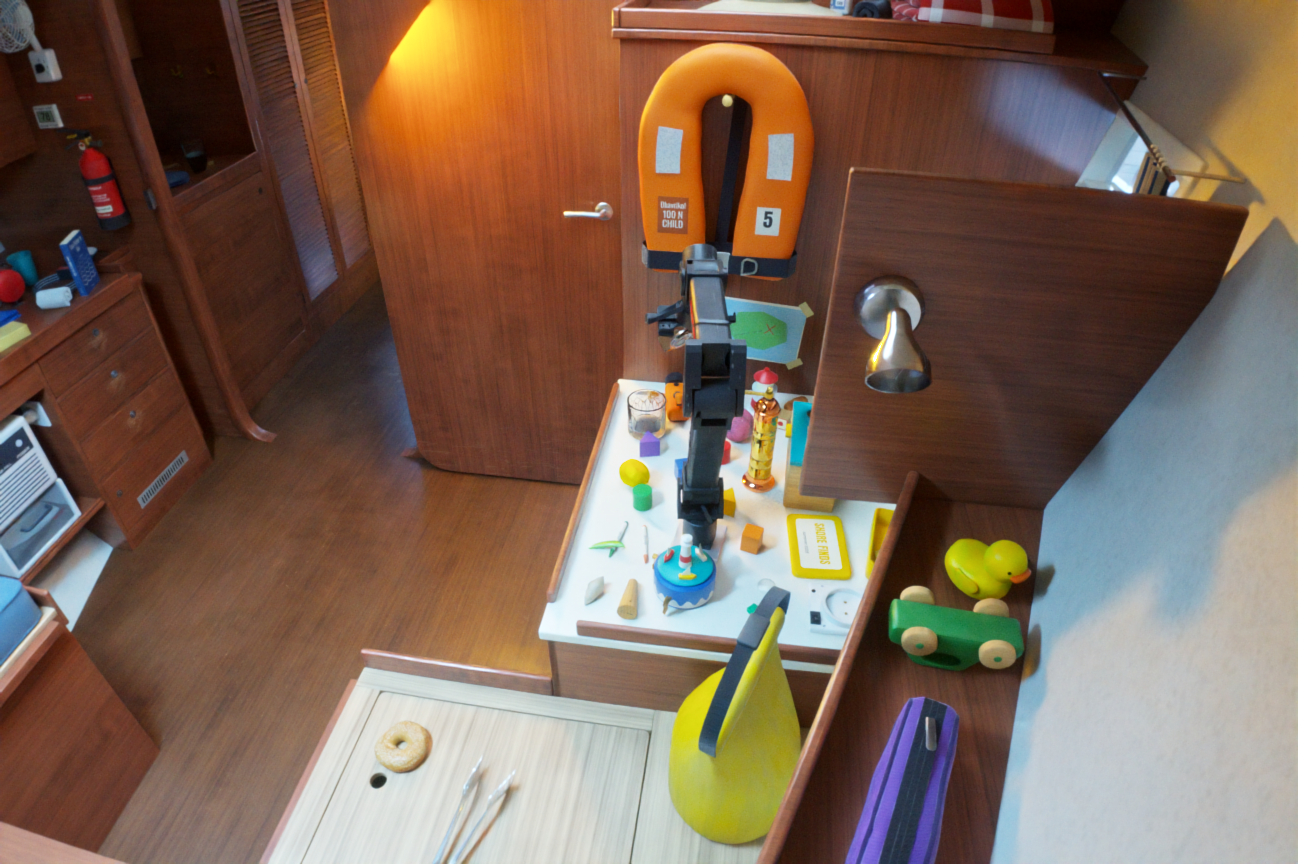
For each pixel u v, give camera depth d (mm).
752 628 904
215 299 2645
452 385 2381
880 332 757
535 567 2265
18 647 1319
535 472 2555
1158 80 1120
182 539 2334
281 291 3054
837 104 1335
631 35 1306
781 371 1696
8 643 1294
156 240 2297
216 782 1678
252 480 2577
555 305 2151
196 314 2441
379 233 2089
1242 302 627
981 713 664
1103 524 694
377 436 2791
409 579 2218
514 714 1250
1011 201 676
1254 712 369
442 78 1803
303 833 1071
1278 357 524
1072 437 820
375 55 1788
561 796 1134
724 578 1269
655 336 1689
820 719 613
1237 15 885
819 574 1263
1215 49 924
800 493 927
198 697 1865
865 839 525
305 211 3165
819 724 610
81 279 2043
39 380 1877
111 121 2062
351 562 2270
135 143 2085
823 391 833
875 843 521
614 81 1754
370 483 2572
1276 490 451
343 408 2938
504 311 2188
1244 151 742
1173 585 518
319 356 3263
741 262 1457
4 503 1812
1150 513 611
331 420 2872
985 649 658
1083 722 538
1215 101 866
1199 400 623
